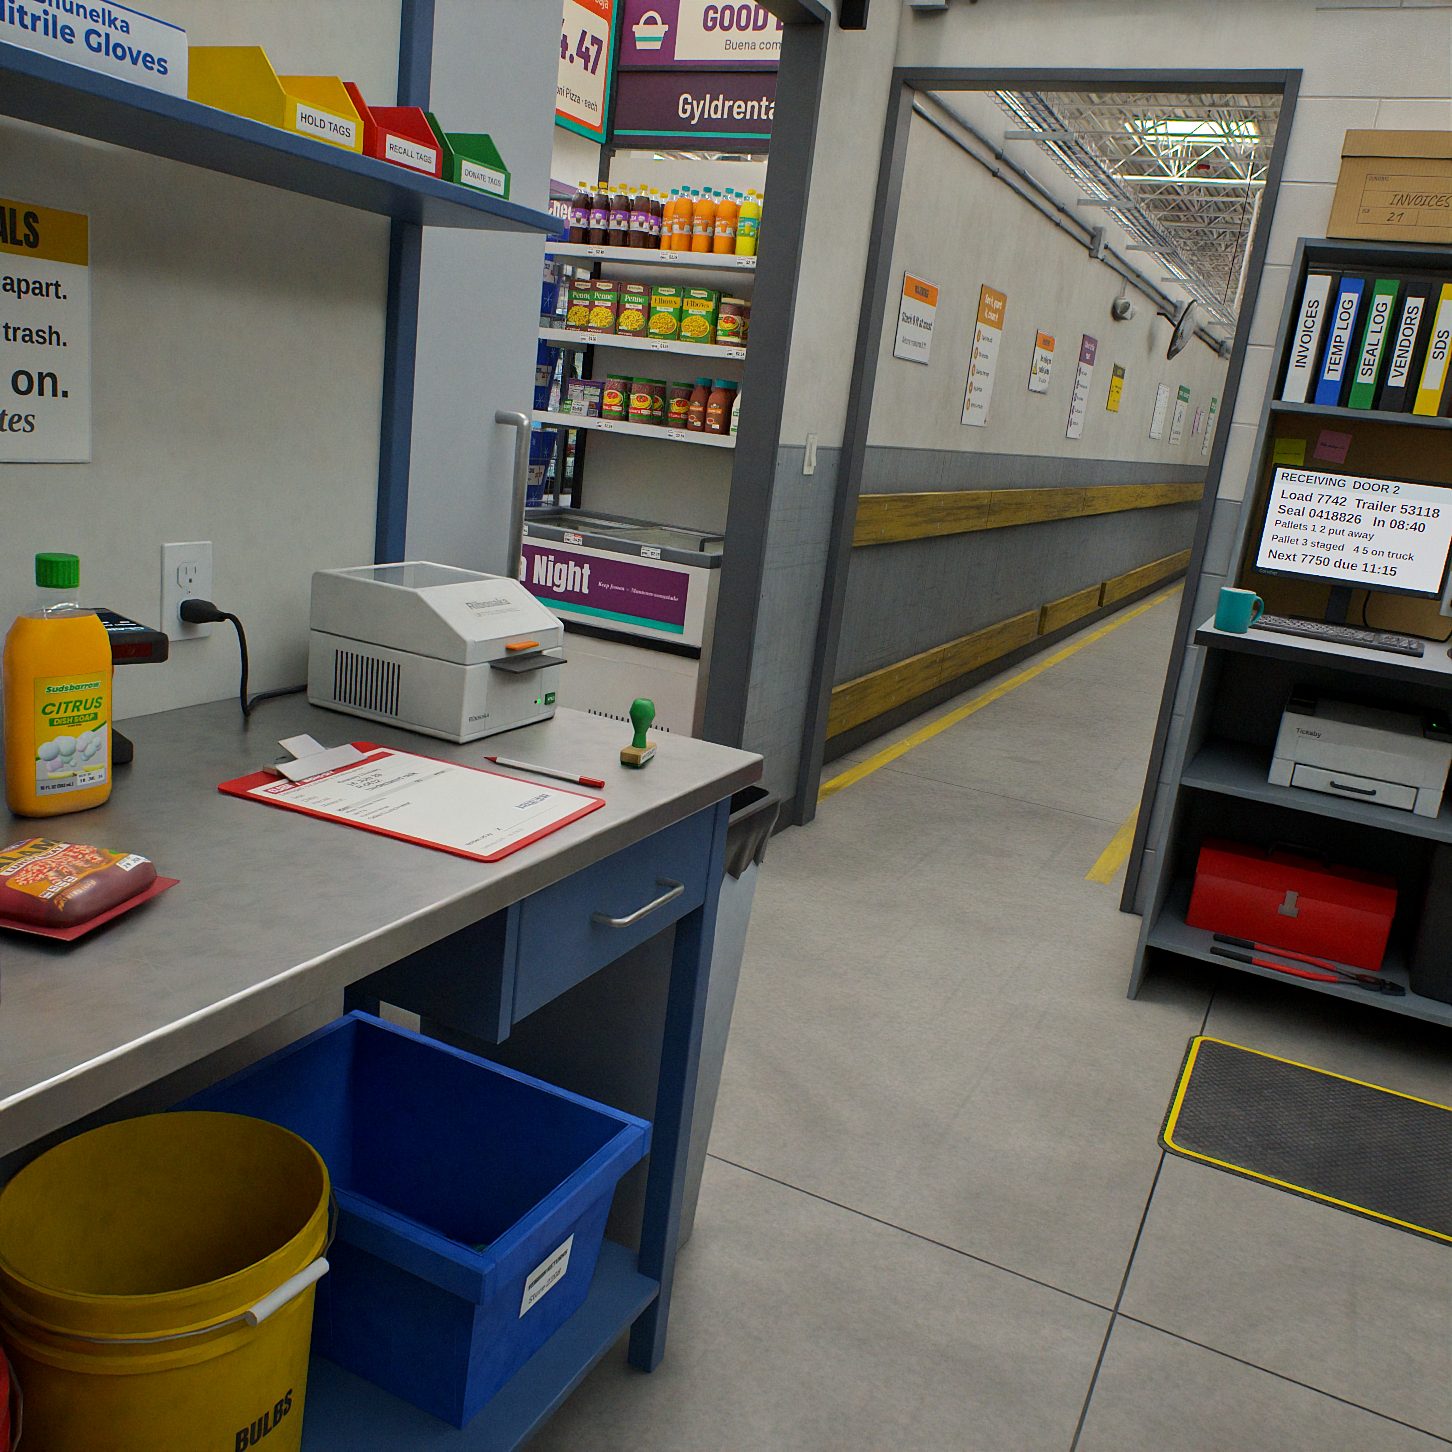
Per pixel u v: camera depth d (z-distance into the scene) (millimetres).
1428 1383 1973
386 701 1547
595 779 1417
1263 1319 2075
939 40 3638
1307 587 3444
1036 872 4070
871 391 3984
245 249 1472
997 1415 1805
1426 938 3003
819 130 3357
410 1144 1824
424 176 1365
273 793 1264
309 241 1554
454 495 2223
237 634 1581
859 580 4939
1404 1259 2279
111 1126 1351
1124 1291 2103
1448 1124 2756
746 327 4572
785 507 3666
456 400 2176
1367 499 3192
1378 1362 2006
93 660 1140
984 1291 2062
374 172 1300
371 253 1649
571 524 4801
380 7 1577
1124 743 5982
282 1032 2112
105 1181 1359
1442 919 2974
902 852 4107
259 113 1219
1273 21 3274
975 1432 1770
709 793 1498
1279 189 3331
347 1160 1864
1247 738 3552
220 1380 1179
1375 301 3040
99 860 978
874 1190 2296
